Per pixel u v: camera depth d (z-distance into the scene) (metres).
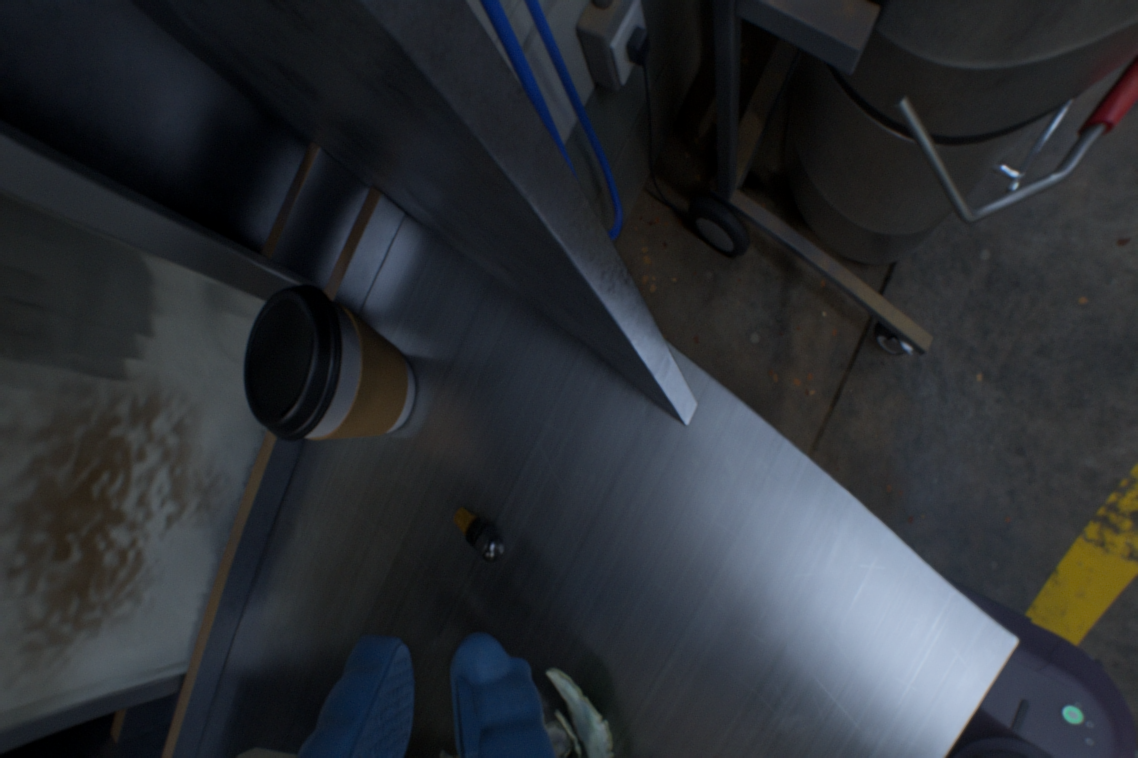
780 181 1.085
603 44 0.687
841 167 0.759
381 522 0.352
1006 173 0.675
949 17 0.438
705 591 0.275
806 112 0.784
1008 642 0.214
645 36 0.700
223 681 0.406
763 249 1.096
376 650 0.178
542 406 0.315
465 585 0.327
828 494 0.254
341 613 0.361
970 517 0.900
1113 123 0.549
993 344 0.899
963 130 0.535
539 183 0.103
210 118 0.316
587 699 0.265
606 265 0.138
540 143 0.097
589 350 0.307
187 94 0.294
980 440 0.900
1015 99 0.488
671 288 1.170
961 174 0.638
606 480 0.299
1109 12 0.414
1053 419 0.855
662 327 1.173
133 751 0.383
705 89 1.158
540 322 0.319
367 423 0.302
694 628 0.276
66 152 0.251
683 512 0.282
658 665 0.282
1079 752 0.680
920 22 0.458
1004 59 0.449
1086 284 0.851
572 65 0.739
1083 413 0.841
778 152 1.089
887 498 0.969
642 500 0.291
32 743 0.336
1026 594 0.855
